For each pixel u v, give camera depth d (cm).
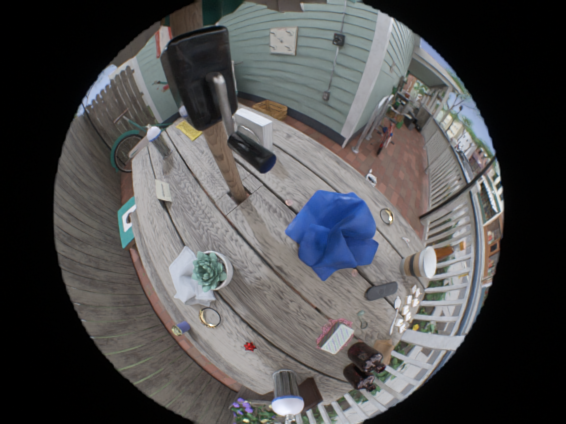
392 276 29.3
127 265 76.1
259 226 34.7
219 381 49.5
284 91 146.3
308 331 24.7
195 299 25.1
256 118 33.4
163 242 31.6
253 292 28.5
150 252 29.9
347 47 49.2
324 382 16.2
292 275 30.3
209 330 23.5
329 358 20.6
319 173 41.8
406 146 182.1
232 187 31.9
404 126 230.6
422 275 20.3
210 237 33.1
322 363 20.0
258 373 18.6
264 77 142.5
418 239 33.5
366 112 122.0
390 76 83.6
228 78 10.0
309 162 43.5
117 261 63.3
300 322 25.7
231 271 26.0
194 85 8.2
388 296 26.9
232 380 52.7
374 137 174.2
